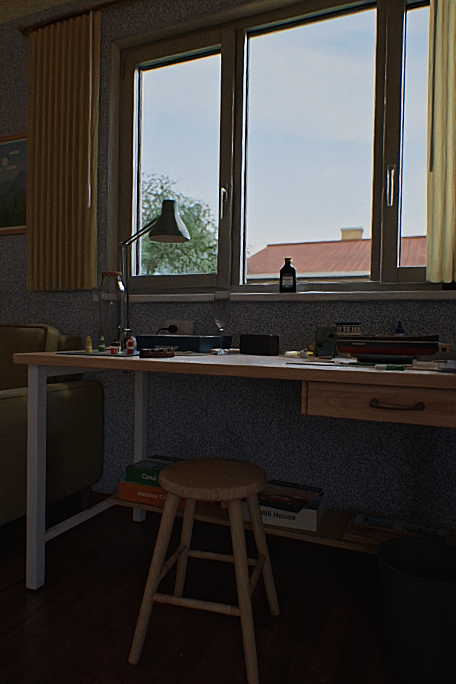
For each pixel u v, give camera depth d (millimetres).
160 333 2098
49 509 2186
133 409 2159
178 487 1181
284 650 1250
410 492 1701
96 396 2091
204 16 2009
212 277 2057
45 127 2266
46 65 2258
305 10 1906
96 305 2234
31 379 1494
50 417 1839
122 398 2181
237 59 2022
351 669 1184
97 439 2103
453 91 1591
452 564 1265
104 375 2219
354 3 1840
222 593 1515
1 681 1124
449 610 1092
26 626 1331
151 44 2187
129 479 1836
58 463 1885
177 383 2068
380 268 1806
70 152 2212
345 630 1339
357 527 1578
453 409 1016
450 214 1605
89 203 2114
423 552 1310
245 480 1232
